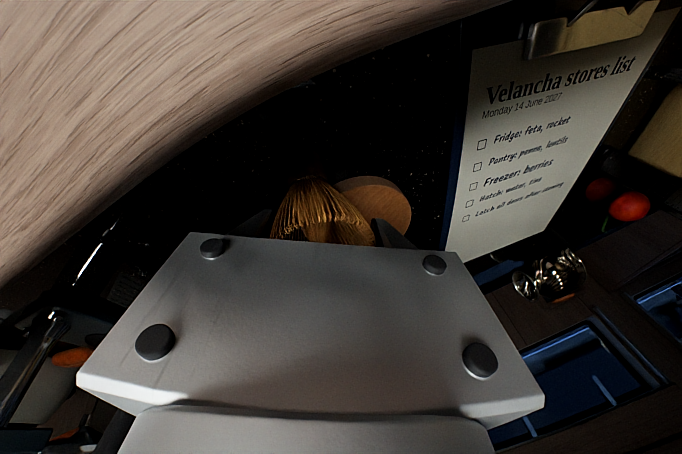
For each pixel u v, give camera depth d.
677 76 0.141
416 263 0.054
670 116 0.165
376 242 0.105
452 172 0.194
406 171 0.190
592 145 0.196
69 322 0.238
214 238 0.052
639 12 0.102
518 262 0.393
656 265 1.296
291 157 0.152
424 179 0.200
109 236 0.176
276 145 0.154
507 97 0.146
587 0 0.102
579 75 0.138
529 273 0.360
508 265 0.391
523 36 0.116
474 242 0.289
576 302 1.466
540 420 2.302
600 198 0.291
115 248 0.188
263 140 0.150
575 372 2.403
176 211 0.175
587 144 0.194
